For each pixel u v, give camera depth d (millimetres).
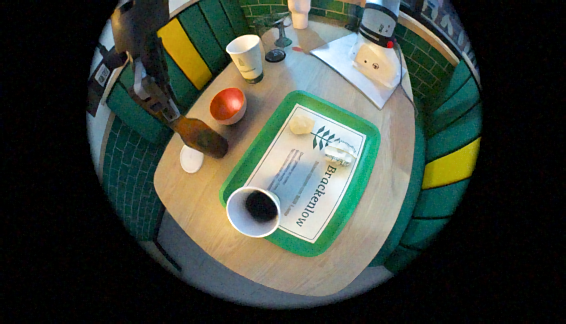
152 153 623
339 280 83
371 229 164
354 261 119
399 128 280
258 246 176
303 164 268
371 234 156
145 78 60
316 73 402
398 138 267
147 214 435
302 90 347
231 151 299
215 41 763
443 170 222
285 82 392
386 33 259
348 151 227
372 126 276
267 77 410
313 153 278
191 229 183
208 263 429
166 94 112
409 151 241
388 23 230
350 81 367
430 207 179
